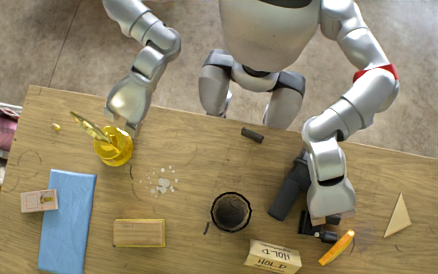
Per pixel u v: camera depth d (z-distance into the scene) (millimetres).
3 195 788
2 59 1837
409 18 1973
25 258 755
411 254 785
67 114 841
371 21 1952
